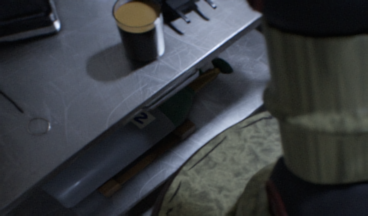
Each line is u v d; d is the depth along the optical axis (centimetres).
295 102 46.9
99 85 104.7
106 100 104.0
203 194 76.4
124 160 153.0
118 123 104.0
